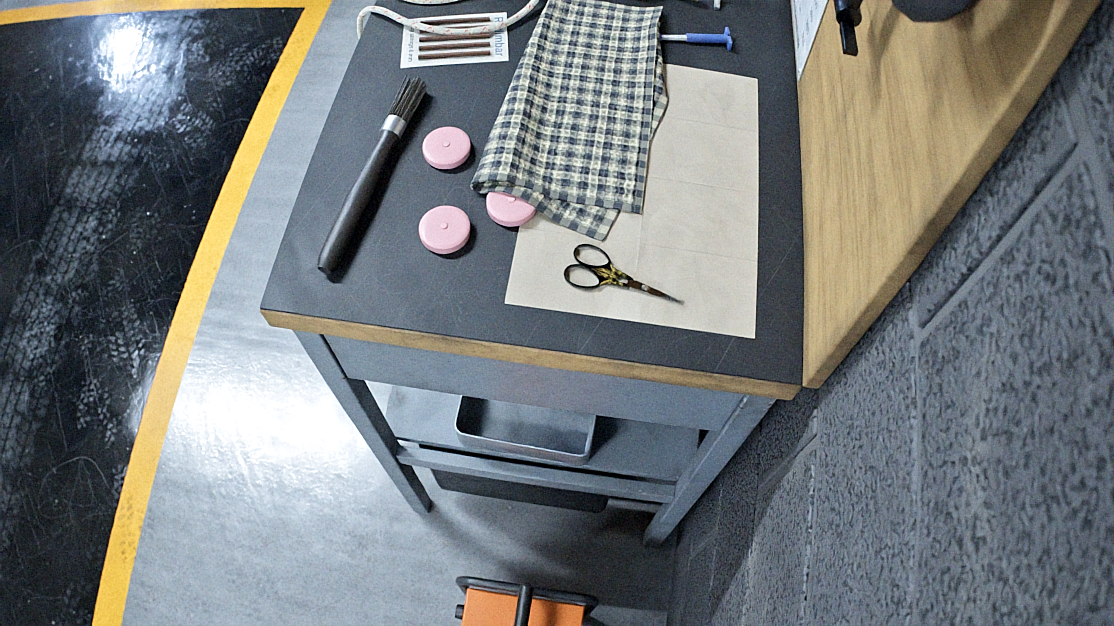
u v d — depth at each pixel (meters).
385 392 1.678
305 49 2.100
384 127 0.816
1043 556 0.302
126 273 1.797
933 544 0.427
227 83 2.052
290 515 1.563
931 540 0.431
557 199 0.797
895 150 0.530
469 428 1.208
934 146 0.455
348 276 0.767
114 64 2.110
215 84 2.052
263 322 1.743
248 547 1.531
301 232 0.788
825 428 0.701
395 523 1.562
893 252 0.519
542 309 0.753
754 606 0.834
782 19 0.928
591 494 1.376
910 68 0.502
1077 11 0.284
